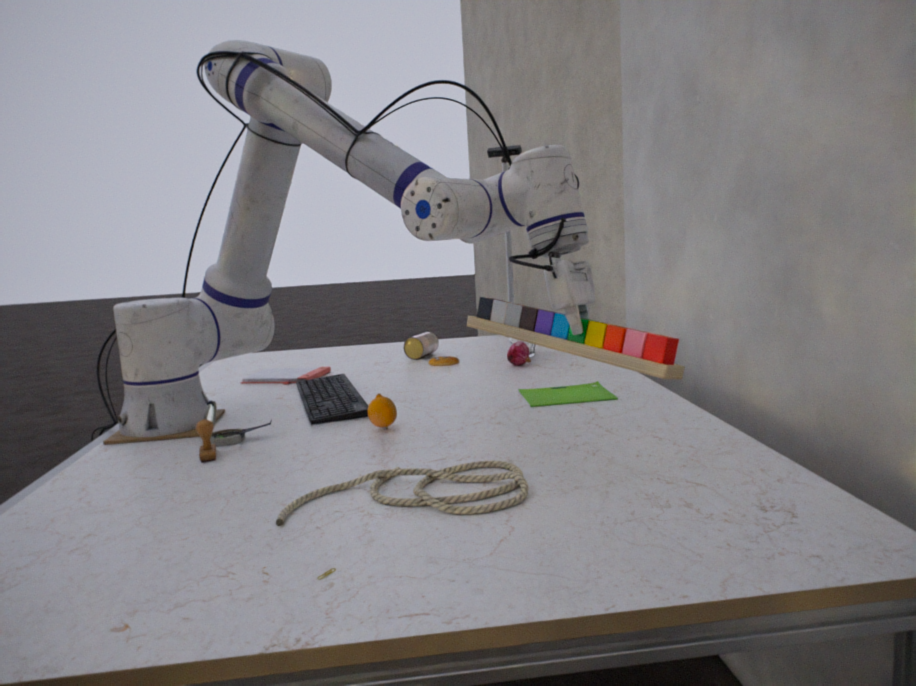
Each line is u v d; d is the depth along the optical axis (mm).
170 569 872
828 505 952
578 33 2550
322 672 706
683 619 732
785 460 1132
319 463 1248
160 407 1460
